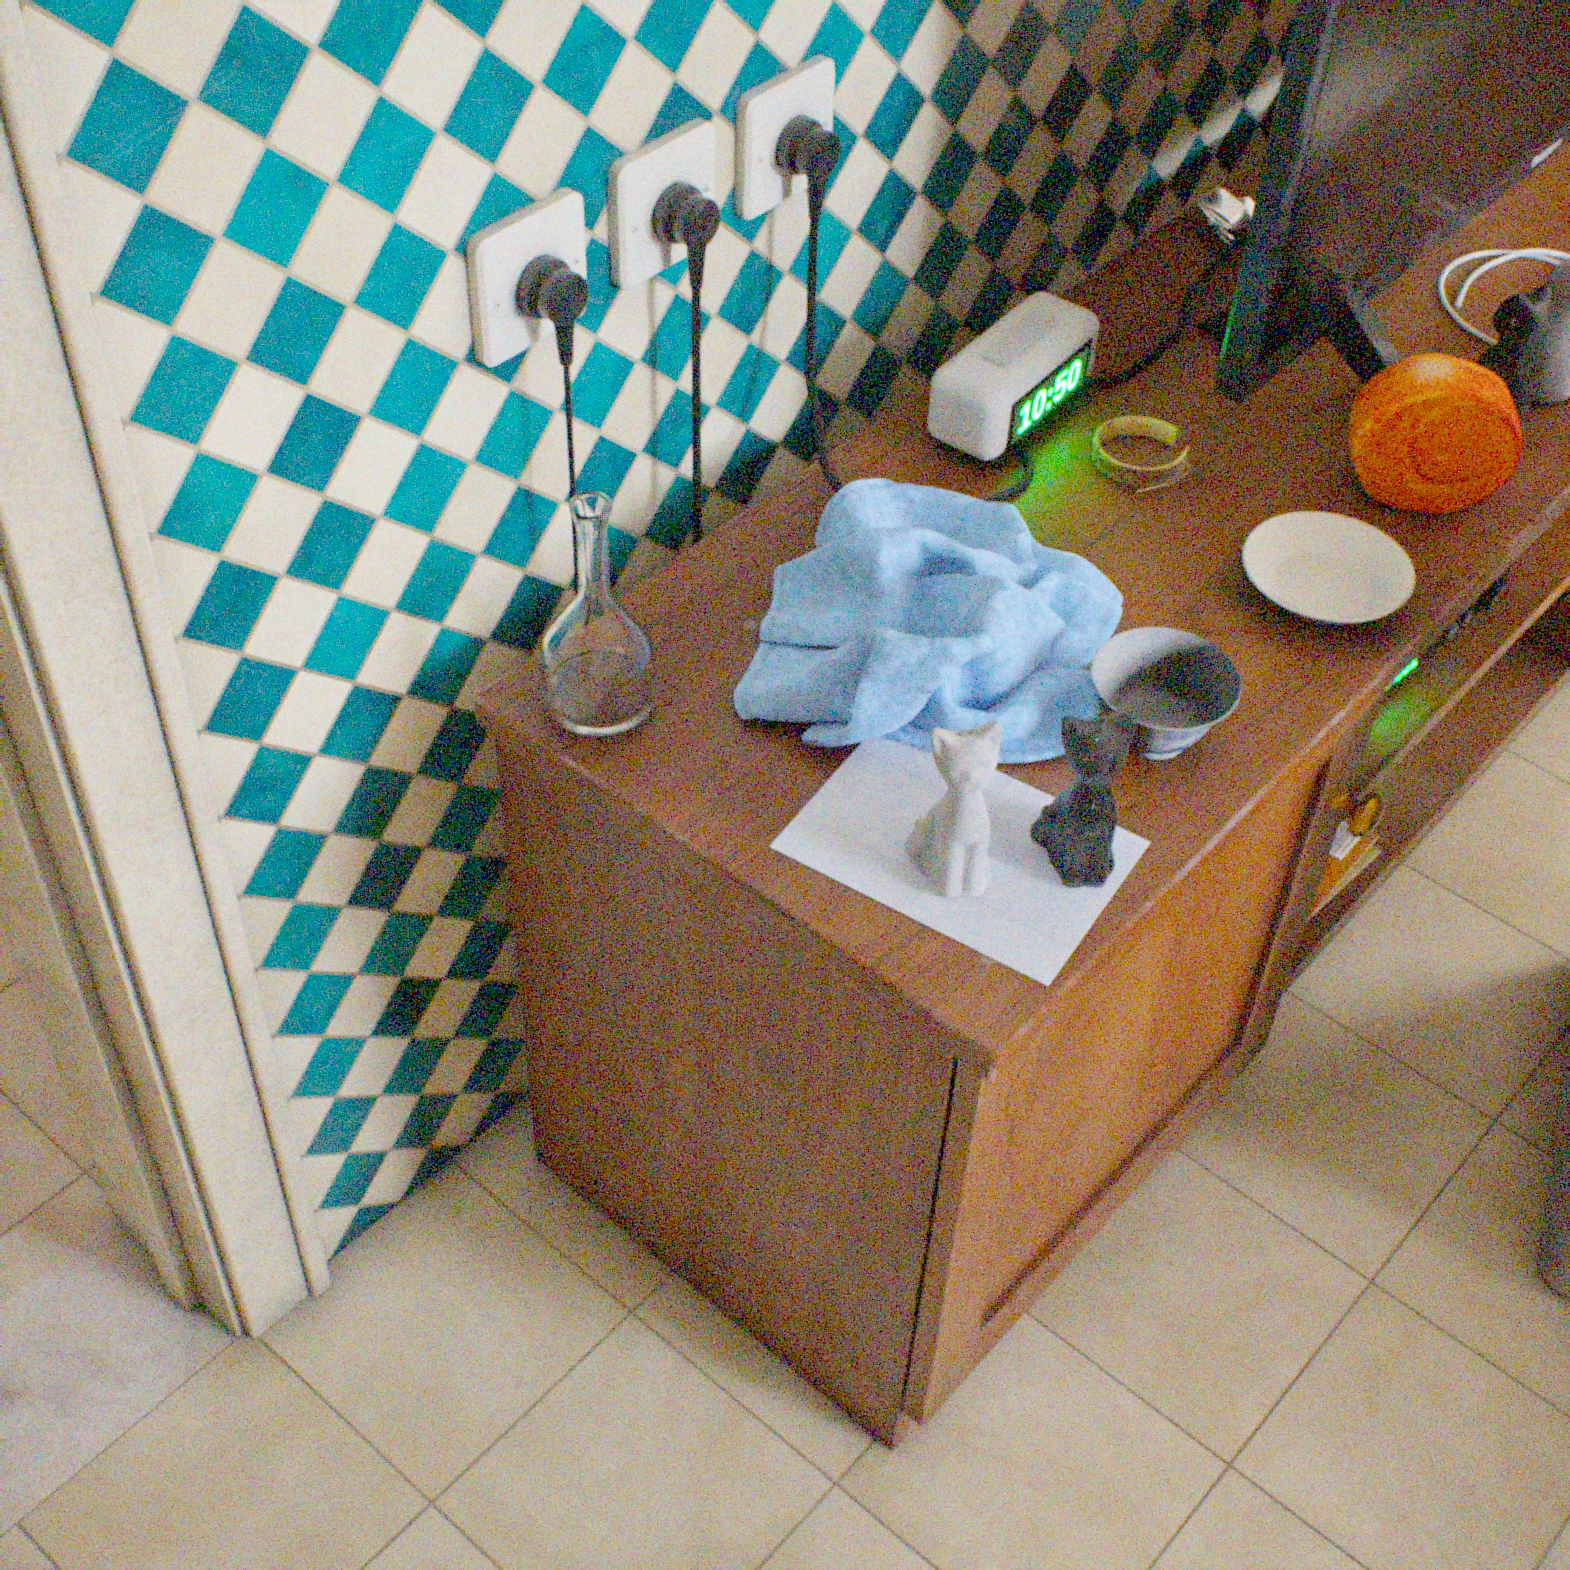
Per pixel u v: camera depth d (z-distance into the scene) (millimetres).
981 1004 1098
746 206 1283
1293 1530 1442
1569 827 1918
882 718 1204
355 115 1016
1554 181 1711
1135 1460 1474
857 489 1344
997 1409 1498
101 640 1047
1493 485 1373
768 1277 1453
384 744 1292
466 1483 1447
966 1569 1416
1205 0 1622
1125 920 1141
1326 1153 1660
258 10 941
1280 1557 1428
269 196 1000
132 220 946
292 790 1245
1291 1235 1606
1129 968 1265
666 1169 1471
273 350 1053
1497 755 1981
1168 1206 1621
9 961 1754
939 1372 1377
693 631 1295
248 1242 1442
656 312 1283
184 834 1171
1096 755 1088
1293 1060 1723
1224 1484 1464
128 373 989
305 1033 1387
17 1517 1420
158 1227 1446
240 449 1070
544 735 1227
